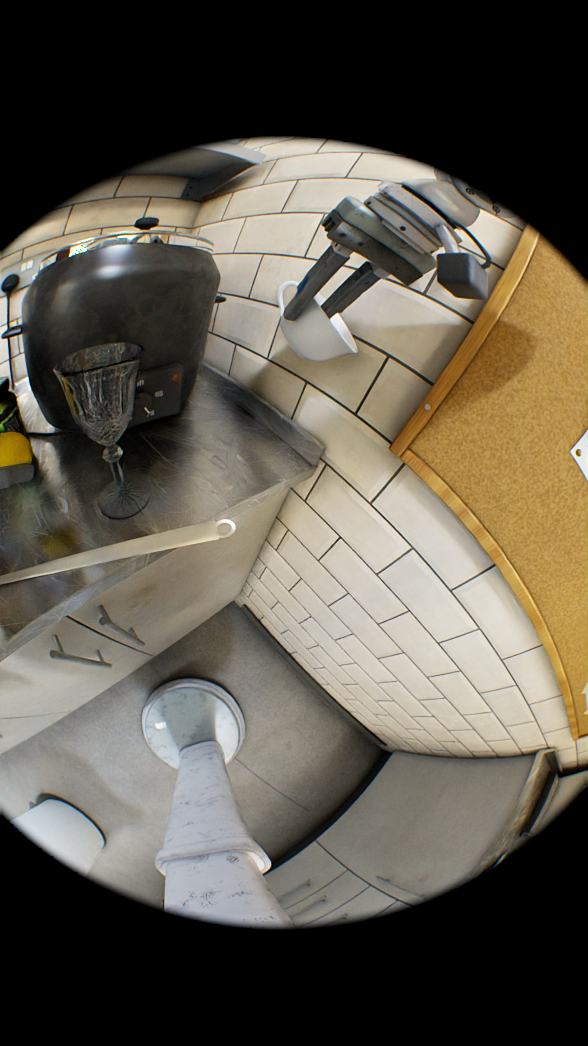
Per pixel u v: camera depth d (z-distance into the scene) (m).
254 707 0.863
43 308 0.080
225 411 0.415
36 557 0.170
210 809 0.203
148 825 0.343
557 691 0.166
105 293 0.111
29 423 0.253
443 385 0.193
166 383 0.254
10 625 0.121
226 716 0.677
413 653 0.437
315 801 0.624
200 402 0.412
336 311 0.160
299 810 0.581
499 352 0.127
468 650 0.327
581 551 0.127
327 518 0.450
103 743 0.539
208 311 0.240
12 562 0.152
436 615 0.358
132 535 0.229
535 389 0.117
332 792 0.665
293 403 0.375
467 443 0.210
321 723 0.886
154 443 0.314
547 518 0.162
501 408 0.160
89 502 0.229
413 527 0.329
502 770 0.237
